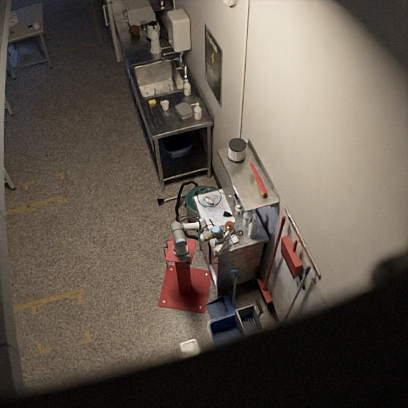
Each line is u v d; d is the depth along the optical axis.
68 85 5.963
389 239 1.766
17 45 6.338
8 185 4.910
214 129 4.318
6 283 1.475
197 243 4.458
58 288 4.152
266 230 3.530
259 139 3.089
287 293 3.392
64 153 5.189
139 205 4.732
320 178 2.294
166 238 4.493
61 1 7.550
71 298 4.093
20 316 3.963
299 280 3.035
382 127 1.603
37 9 6.009
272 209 3.237
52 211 4.690
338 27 1.674
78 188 4.873
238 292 4.143
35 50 6.558
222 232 3.481
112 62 6.252
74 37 6.722
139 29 5.080
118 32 5.200
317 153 2.245
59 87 5.945
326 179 2.226
